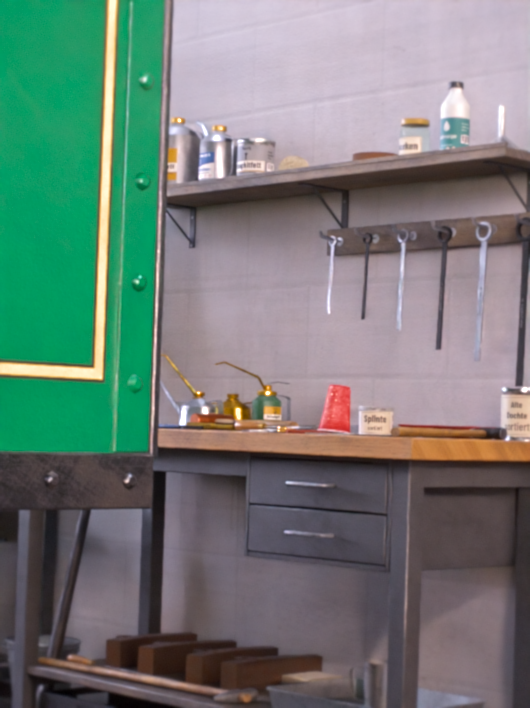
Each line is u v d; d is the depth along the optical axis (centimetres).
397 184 435.1
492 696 404.2
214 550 479.9
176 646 448.9
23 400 198.9
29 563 455.8
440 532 371.6
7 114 197.8
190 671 429.8
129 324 209.4
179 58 503.4
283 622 457.9
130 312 209.6
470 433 376.6
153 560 485.4
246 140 457.1
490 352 410.6
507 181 409.6
